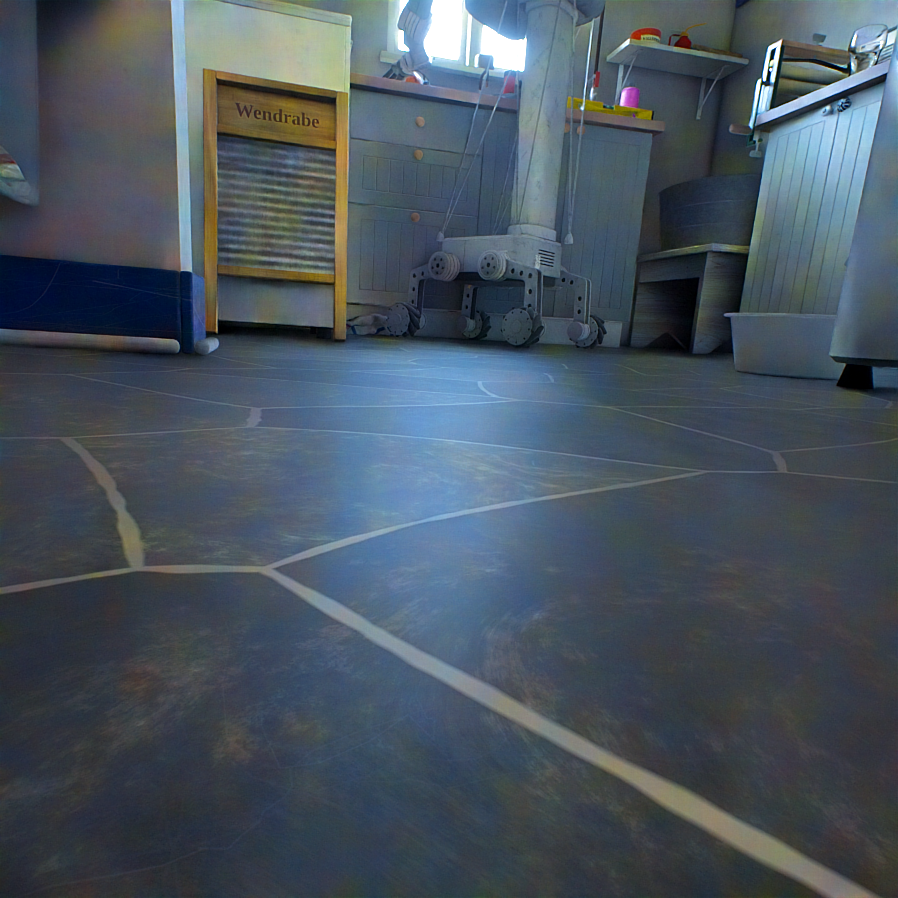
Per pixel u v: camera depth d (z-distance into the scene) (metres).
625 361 1.406
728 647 0.124
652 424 0.430
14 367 0.517
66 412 0.332
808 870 0.074
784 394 0.752
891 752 0.096
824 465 0.321
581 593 0.145
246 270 1.407
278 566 0.149
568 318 2.625
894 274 0.851
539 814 0.079
